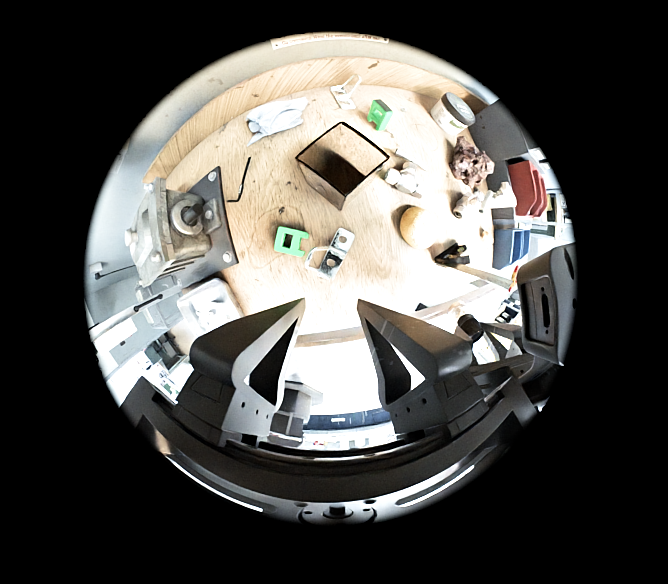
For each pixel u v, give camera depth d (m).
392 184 0.165
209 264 0.205
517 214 0.093
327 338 0.264
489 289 0.228
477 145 0.100
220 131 0.117
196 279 0.215
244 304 0.243
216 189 0.159
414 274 0.221
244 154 0.148
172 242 0.104
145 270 0.092
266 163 0.159
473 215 0.175
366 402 0.346
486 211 0.166
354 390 0.308
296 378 0.286
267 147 0.148
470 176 0.125
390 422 0.597
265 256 0.212
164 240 0.087
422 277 0.223
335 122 0.133
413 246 0.189
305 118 0.129
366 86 0.088
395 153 0.141
